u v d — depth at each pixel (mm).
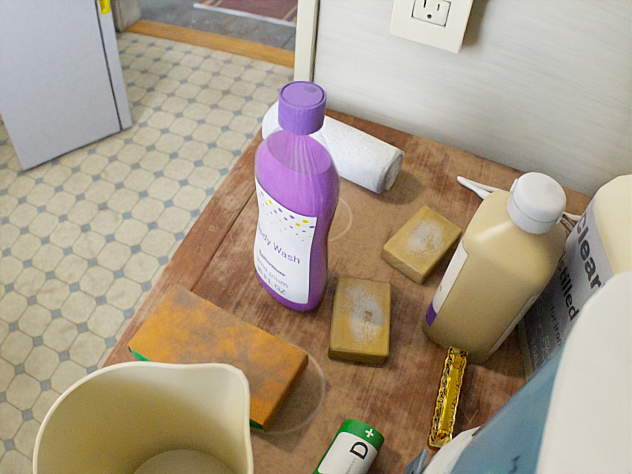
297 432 383
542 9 435
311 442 378
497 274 339
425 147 595
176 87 2093
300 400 400
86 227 1612
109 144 1860
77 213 1646
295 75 596
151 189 1730
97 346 1355
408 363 425
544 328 389
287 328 440
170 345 384
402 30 473
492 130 560
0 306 1400
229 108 2018
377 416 394
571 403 133
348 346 412
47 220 1619
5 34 1349
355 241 503
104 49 1626
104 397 266
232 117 1984
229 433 277
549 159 555
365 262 488
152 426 317
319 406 397
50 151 1754
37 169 1764
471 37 489
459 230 494
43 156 1749
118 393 271
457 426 390
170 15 2487
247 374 374
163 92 2069
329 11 528
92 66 1626
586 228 338
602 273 310
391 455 374
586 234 337
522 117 532
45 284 1465
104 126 1830
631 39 413
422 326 445
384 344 415
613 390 131
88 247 1563
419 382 414
